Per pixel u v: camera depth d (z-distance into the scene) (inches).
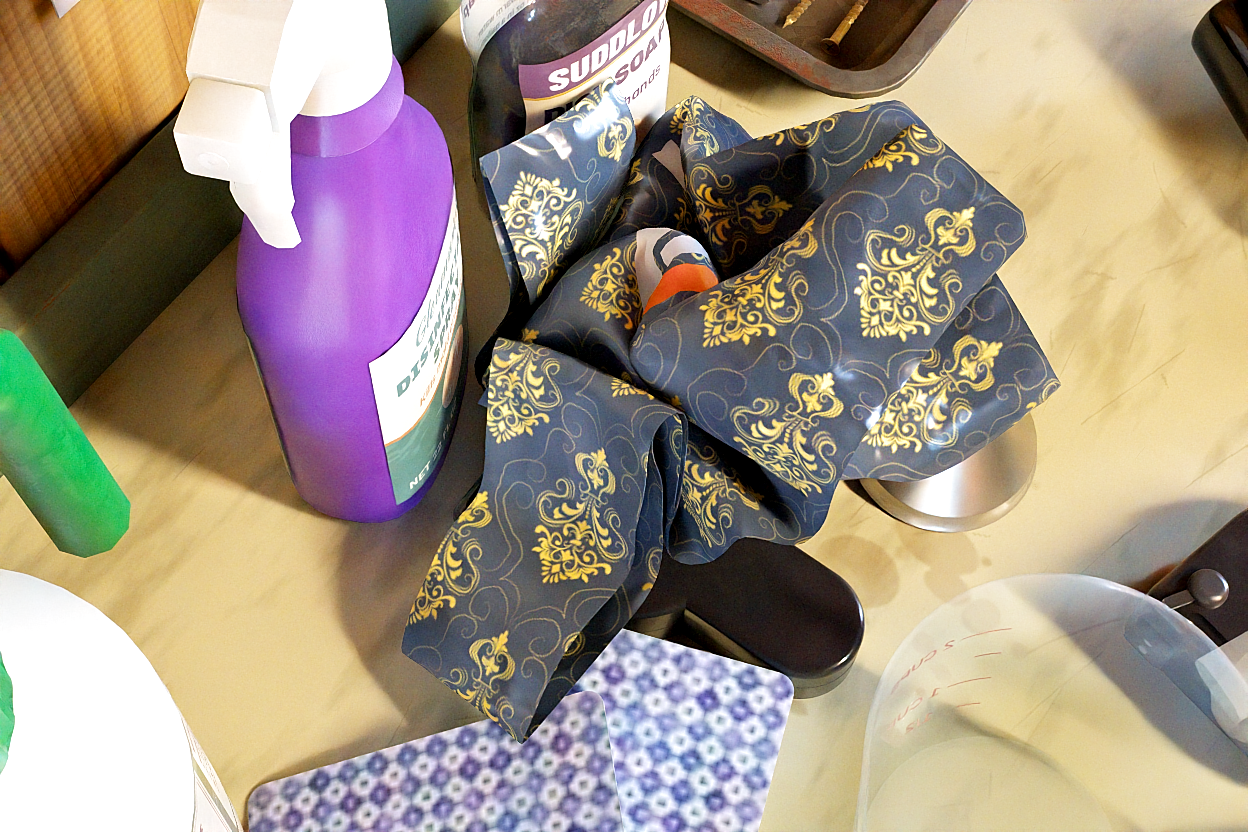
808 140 24.73
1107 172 28.75
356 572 25.66
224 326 27.21
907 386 23.31
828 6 29.79
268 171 18.17
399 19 28.22
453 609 24.08
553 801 22.90
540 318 24.84
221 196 26.76
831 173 24.94
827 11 29.75
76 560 25.62
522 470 24.45
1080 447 26.76
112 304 25.93
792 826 24.34
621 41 24.48
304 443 23.74
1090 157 28.86
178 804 19.05
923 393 23.28
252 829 24.02
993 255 23.15
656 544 23.77
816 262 22.79
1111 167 28.79
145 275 26.23
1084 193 28.58
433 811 23.34
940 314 23.21
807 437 22.20
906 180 23.13
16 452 18.33
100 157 25.33
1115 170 28.77
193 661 25.06
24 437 18.13
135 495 26.05
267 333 21.49
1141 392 27.16
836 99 29.19
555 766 23.12
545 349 24.06
